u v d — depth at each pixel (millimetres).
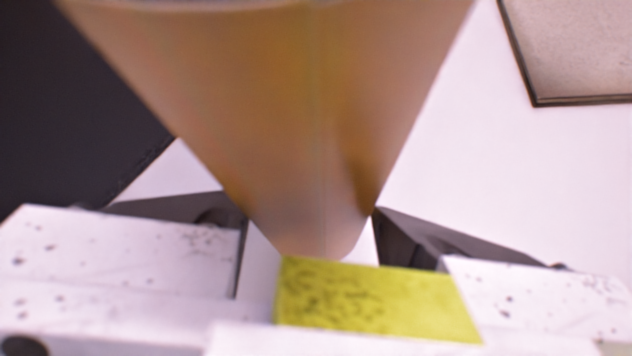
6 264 70
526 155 327
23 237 77
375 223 153
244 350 50
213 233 87
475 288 86
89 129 289
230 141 55
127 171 336
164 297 69
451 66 386
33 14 228
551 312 84
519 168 322
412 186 321
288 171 68
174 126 54
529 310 83
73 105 272
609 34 373
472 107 358
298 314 57
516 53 384
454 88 371
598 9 392
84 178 304
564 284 93
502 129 343
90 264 74
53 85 255
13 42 226
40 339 60
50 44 243
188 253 80
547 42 374
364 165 77
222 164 66
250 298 285
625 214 294
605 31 375
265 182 73
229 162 64
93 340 60
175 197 120
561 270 98
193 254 80
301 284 62
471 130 345
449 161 331
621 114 340
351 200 100
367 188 97
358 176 82
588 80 347
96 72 275
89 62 267
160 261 77
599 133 332
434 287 67
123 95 300
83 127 285
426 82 57
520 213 302
